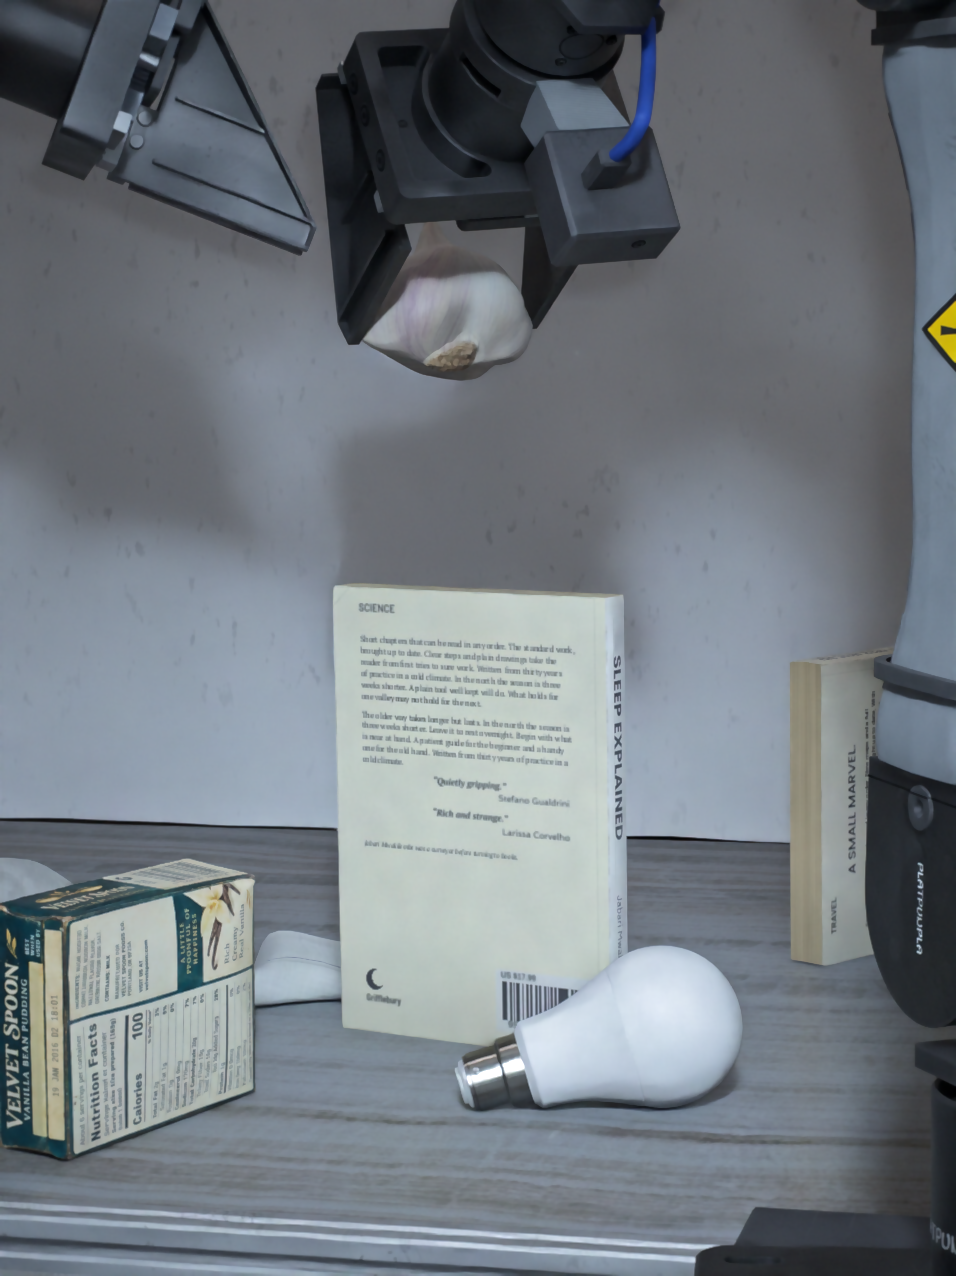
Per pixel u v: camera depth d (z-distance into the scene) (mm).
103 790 1779
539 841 1212
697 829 1693
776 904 1509
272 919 1492
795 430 1651
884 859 828
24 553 1777
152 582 1755
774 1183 1042
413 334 1188
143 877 1137
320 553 1728
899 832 819
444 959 1241
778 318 1645
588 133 1061
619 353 1675
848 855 1375
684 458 1671
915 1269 817
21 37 1151
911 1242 891
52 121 1743
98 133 1135
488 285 1200
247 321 1718
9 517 1775
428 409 1709
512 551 1693
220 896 1137
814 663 1355
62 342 1757
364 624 1245
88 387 1753
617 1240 918
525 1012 1224
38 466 1770
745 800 1679
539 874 1214
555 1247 911
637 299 1671
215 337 1723
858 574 1656
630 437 1680
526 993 1223
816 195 1637
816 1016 1277
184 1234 938
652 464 1679
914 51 781
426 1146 1093
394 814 1247
